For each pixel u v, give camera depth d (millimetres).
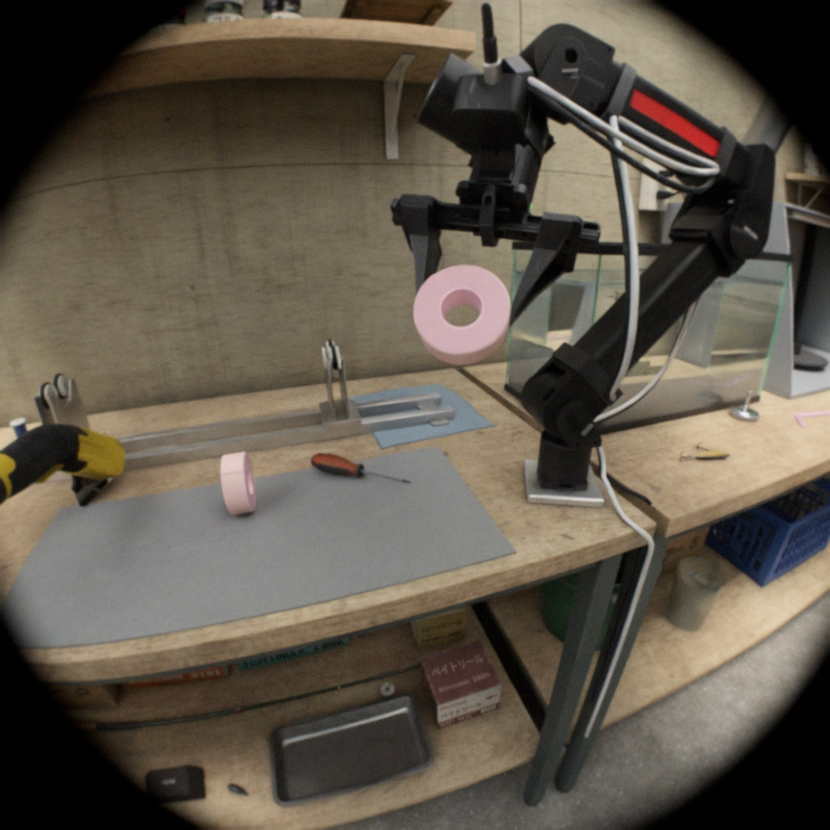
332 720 765
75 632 305
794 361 880
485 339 282
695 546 1137
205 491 510
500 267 923
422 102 745
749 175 358
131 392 781
